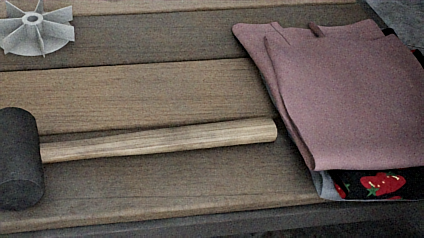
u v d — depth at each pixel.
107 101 0.670
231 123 0.608
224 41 0.776
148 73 0.715
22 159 0.519
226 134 0.597
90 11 0.825
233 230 0.580
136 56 0.742
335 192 0.560
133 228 0.553
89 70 0.715
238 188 0.571
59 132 0.629
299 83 0.657
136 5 0.843
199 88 0.695
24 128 0.554
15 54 0.736
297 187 0.575
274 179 0.583
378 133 0.593
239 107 0.669
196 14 0.829
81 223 0.545
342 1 0.873
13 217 0.534
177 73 0.717
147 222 0.559
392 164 0.554
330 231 0.840
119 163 0.593
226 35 0.788
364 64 0.692
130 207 0.548
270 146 0.620
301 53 0.721
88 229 0.551
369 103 0.627
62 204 0.548
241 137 0.601
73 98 0.672
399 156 0.557
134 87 0.692
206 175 0.584
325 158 0.550
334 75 0.678
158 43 0.767
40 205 0.546
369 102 0.629
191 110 0.662
